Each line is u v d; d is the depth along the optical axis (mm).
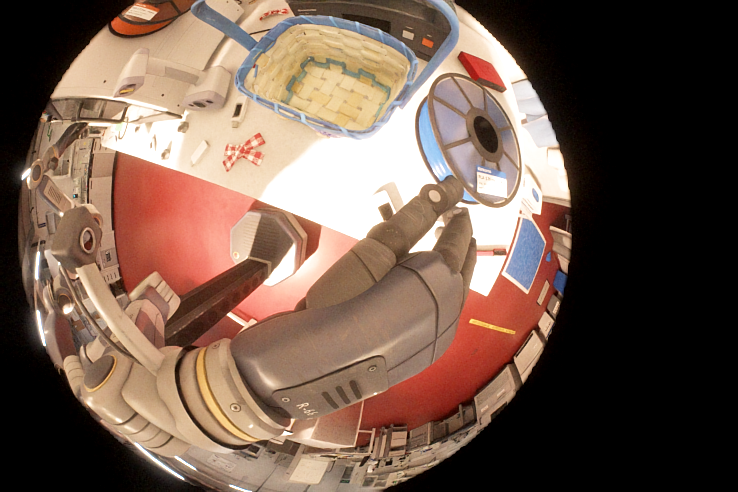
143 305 160
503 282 666
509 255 629
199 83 231
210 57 277
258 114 267
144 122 369
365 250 64
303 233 1148
